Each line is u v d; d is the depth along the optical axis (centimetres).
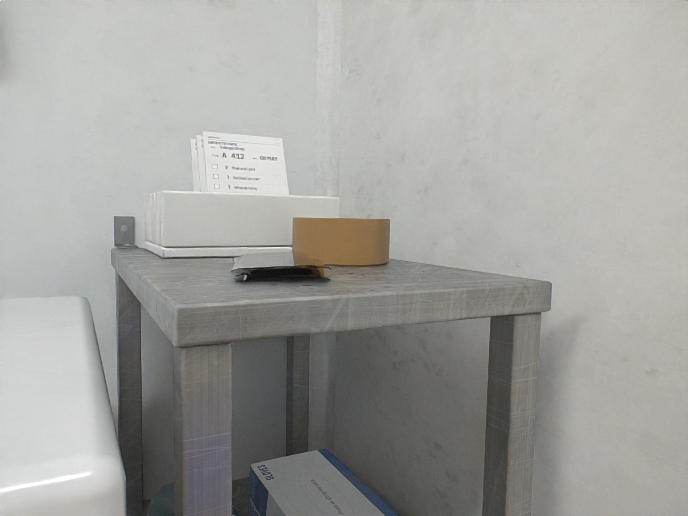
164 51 78.0
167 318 29.8
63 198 73.4
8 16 68.6
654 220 41.4
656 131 41.1
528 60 52.3
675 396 40.2
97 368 33.8
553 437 50.6
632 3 42.6
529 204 52.6
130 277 48.3
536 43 51.4
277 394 91.3
